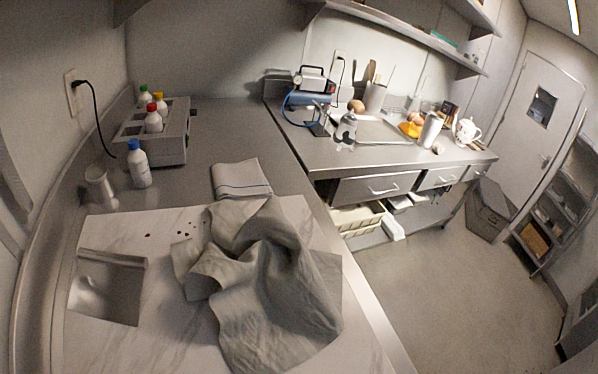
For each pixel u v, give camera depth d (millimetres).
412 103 1442
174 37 770
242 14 813
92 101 491
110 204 423
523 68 1503
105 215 362
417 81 1364
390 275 1374
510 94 1782
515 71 1629
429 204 1740
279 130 836
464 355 884
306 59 1054
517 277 1391
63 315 202
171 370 201
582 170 968
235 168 597
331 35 1003
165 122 557
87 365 149
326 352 266
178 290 298
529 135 1629
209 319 276
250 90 1068
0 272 100
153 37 729
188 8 711
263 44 938
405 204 1530
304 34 963
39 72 214
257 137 767
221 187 516
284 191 576
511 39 1338
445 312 1154
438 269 1446
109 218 360
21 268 150
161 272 313
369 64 1093
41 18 158
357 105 1126
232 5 771
